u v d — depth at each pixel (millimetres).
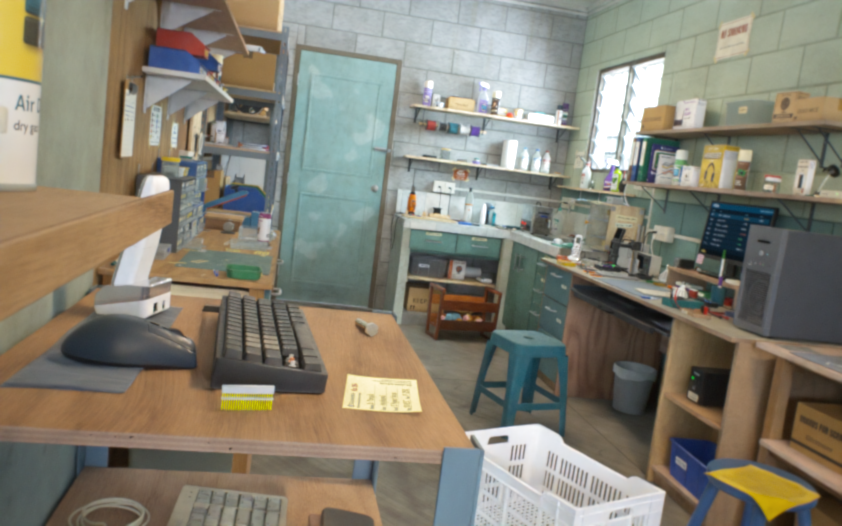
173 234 2534
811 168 3090
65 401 600
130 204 348
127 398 625
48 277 234
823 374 2233
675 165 4065
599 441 3547
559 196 6233
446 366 4565
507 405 3413
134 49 2286
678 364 3068
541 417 3801
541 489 2733
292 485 1101
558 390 4223
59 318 854
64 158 857
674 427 3109
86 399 611
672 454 3013
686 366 3076
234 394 629
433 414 685
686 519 2795
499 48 5959
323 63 5740
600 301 3740
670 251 4384
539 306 4892
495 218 5758
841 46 3166
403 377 793
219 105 4768
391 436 615
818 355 2427
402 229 5550
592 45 5885
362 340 935
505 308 5608
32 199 377
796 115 3115
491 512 2410
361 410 670
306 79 5736
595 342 4219
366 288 6062
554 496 2149
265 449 573
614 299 3791
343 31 5733
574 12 6012
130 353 694
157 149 2856
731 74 3951
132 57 2270
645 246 4537
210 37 3222
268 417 623
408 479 2834
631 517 2216
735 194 3524
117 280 888
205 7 2664
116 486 1028
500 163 6102
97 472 1062
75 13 842
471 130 5871
